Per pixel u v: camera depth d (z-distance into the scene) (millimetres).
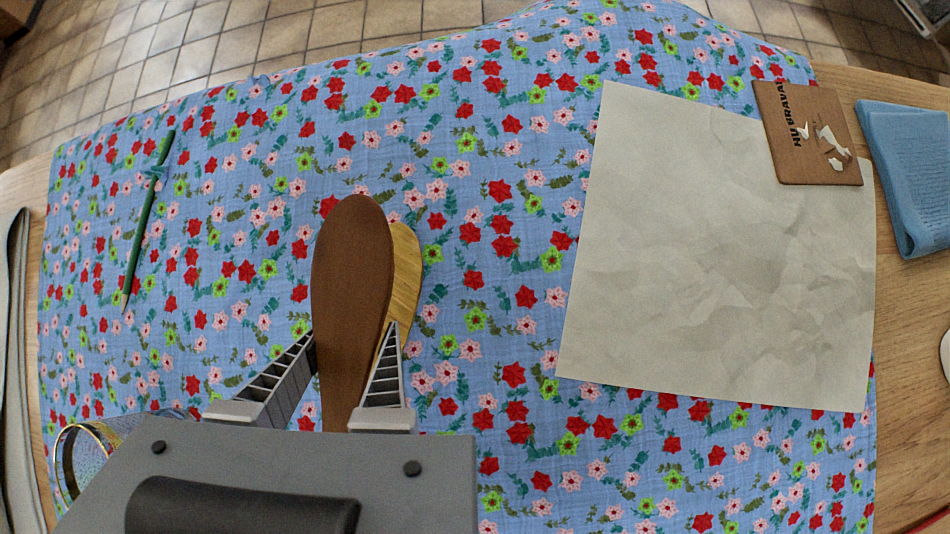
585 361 260
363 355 194
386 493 106
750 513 248
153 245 259
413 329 259
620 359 261
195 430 114
